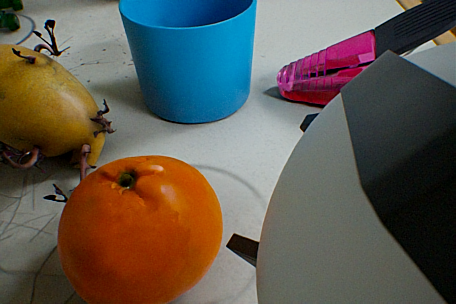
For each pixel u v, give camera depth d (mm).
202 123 230
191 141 219
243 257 100
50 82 187
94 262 122
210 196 144
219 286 157
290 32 306
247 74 226
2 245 175
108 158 212
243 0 227
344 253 54
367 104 54
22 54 192
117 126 231
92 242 122
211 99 217
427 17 200
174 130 227
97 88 260
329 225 58
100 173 133
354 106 58
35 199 193
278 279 66
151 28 188
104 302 128
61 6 357
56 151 195
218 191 193
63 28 325
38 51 201
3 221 184
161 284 128
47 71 190
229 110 229
